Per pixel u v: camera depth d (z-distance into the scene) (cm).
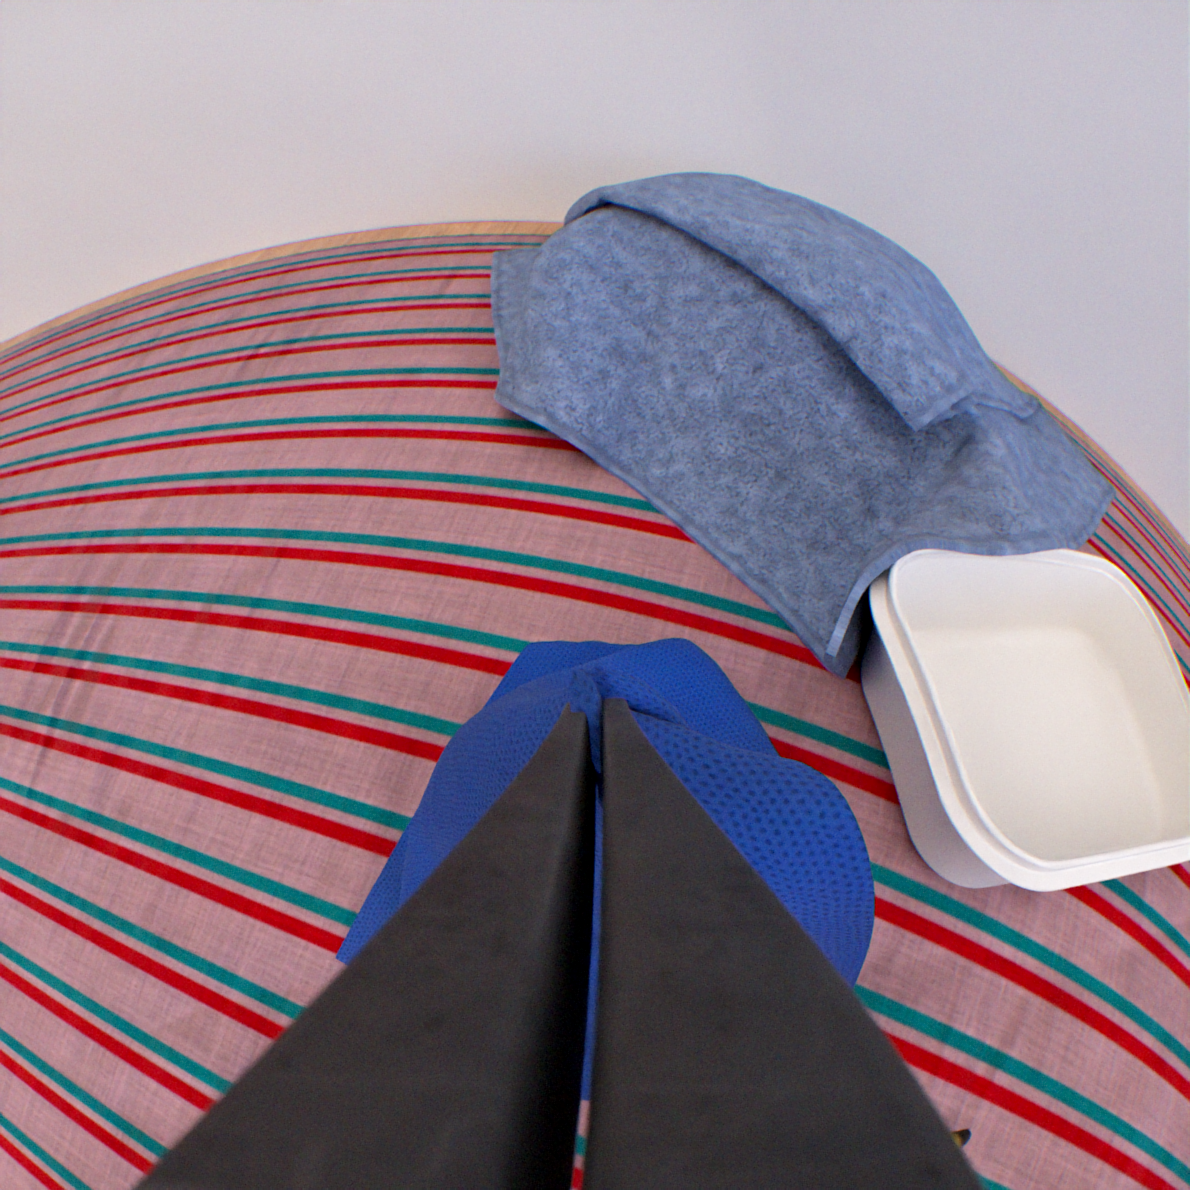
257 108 17.7
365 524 31.7
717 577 24.7
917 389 13.3
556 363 23.3
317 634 31.9
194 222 36.5
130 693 36.4
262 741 32.4
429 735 29.1
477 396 30.0
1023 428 15.5
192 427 38.2
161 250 41.2
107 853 35.6
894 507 19.6
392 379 32.3
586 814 7.0
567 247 19.2
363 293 34.5
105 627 38.1
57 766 38.1
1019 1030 18.5
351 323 34.3
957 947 20.0
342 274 35.7
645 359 22.4
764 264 13.3
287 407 35.1
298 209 34.0
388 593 30.7
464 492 29.7
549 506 27.9
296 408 34.8
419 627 29.8
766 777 9.3
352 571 31.6
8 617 42.8
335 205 32.9
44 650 40.3
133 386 42.2
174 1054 32.6
